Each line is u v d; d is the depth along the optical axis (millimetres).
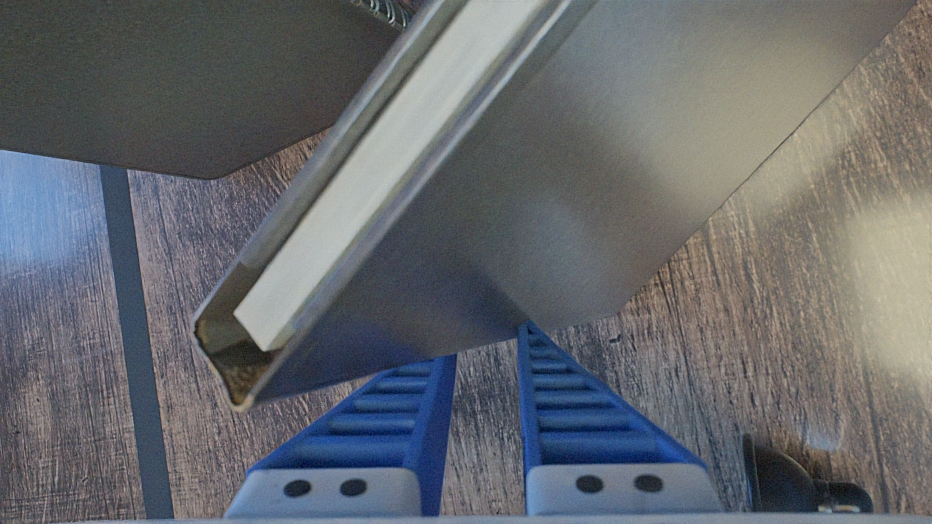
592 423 138
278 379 111
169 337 442
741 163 262
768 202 298
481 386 353
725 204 306
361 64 326
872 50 283
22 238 502
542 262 169
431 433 140
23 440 500
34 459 495
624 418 137
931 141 274
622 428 138
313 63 312
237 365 117
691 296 311
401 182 105
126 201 458
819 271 290
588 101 116
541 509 106
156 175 448
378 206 105
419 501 119
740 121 208
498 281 155
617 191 169
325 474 118
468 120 94
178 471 438
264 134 376
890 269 280
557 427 138
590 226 176
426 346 154
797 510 252
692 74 144
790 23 167
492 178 112
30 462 496
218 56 285
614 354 325
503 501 347
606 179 156
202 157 384
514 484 345
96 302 470
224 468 422
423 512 124
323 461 131
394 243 104
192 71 291
